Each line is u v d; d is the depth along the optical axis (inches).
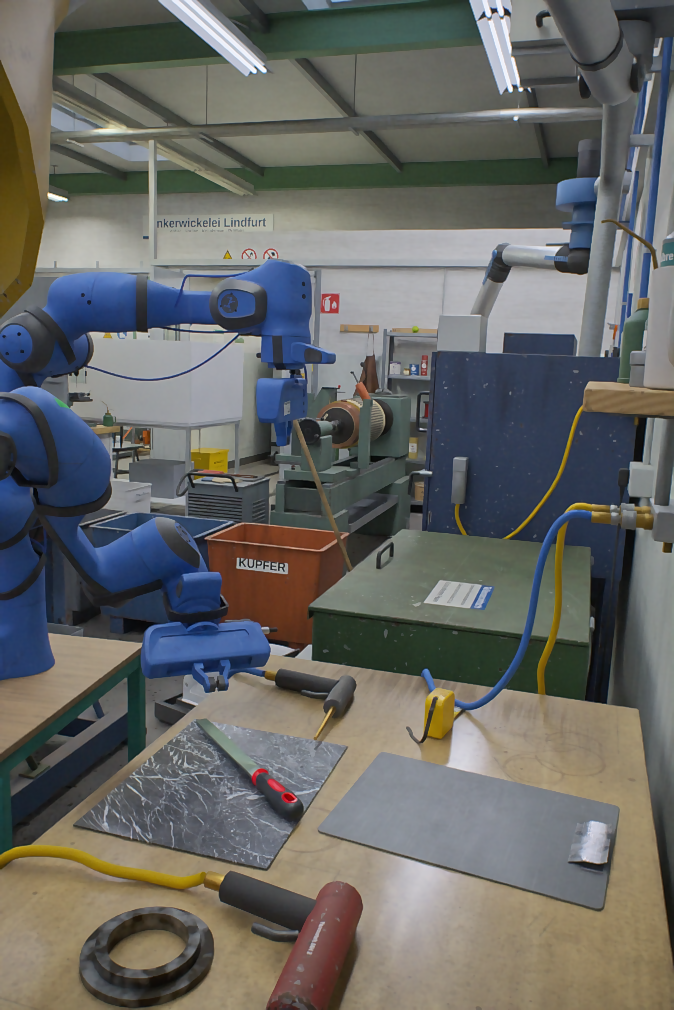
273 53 263.54
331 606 66.74
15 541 61.25
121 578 51.01
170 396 255.25
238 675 57.78
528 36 132.81
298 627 151.90
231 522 169.56
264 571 151.17
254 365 438.05
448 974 30.10
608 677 98.63
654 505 47.66
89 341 62.95
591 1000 29.12
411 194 455.45
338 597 69.38
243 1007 28.19
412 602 68.77
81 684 62.60
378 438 265.84
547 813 41.11
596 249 140.08
